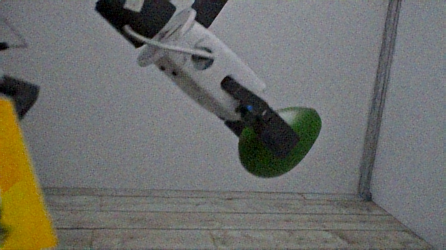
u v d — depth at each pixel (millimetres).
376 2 1111
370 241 941
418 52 1026
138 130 1064
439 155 941
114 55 1018
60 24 983
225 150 1115
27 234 269
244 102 435
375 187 1165
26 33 974
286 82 1109
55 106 1017
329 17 1096
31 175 294
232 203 1065
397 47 1106
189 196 1081
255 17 1061
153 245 834
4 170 275
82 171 1058
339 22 1103
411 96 1042
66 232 850
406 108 1058
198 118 1085
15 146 291
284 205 1085
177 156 1095
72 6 980
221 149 1113
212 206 1036
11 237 262
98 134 1048
